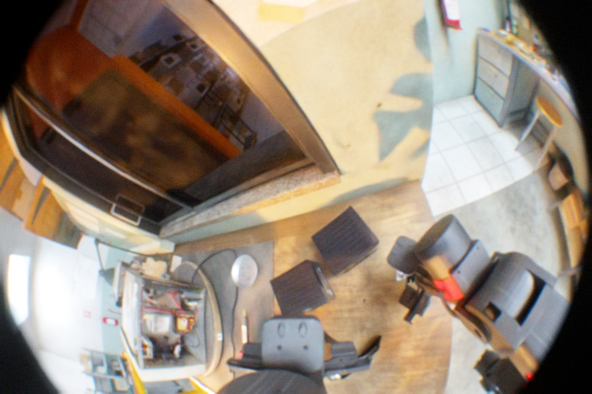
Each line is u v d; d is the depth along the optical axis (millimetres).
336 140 265
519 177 497
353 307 320
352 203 434
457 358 386
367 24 106
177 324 393
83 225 734
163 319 341
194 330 408
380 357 228
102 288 1776
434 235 132
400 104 193
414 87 164
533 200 354
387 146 271
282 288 364
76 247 982
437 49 709
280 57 150
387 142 263
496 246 552
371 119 224
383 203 387
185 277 624
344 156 299
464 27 382
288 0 90
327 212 463
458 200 864
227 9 93
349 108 211
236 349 401
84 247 1687
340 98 198
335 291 359
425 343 191
